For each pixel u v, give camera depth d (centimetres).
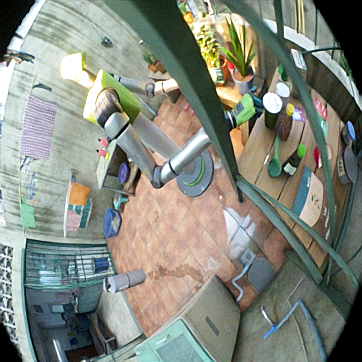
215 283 101.3
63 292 231.5
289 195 35.8
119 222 233.9
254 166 46.8
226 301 88.2
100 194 216.5
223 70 67.7
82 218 192.7
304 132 31.3
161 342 58.6
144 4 5.2
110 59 118.3
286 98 31.3
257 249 99.4
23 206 77.8
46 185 124.9
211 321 62.9
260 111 31.7
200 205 144.3
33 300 130.1
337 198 17.4
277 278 74.2
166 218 171.7
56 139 115.1
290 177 36.0
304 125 31.3
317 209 23.2
